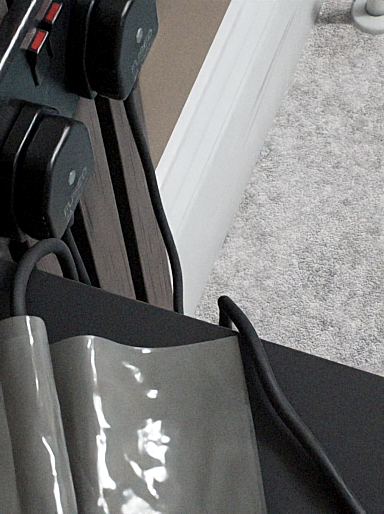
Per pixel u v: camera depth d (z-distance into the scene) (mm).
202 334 496
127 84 603
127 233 807
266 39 992
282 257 1042
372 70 1115
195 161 919
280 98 1100
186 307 994
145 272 851
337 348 1005
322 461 464
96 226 728
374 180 1068
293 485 469
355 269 1034
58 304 505
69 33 582
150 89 821
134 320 500
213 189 969
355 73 1114
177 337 496
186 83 893
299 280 1032
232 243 1050
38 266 660
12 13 538
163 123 869
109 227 750
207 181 945
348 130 1090
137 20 590
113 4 576
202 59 913
